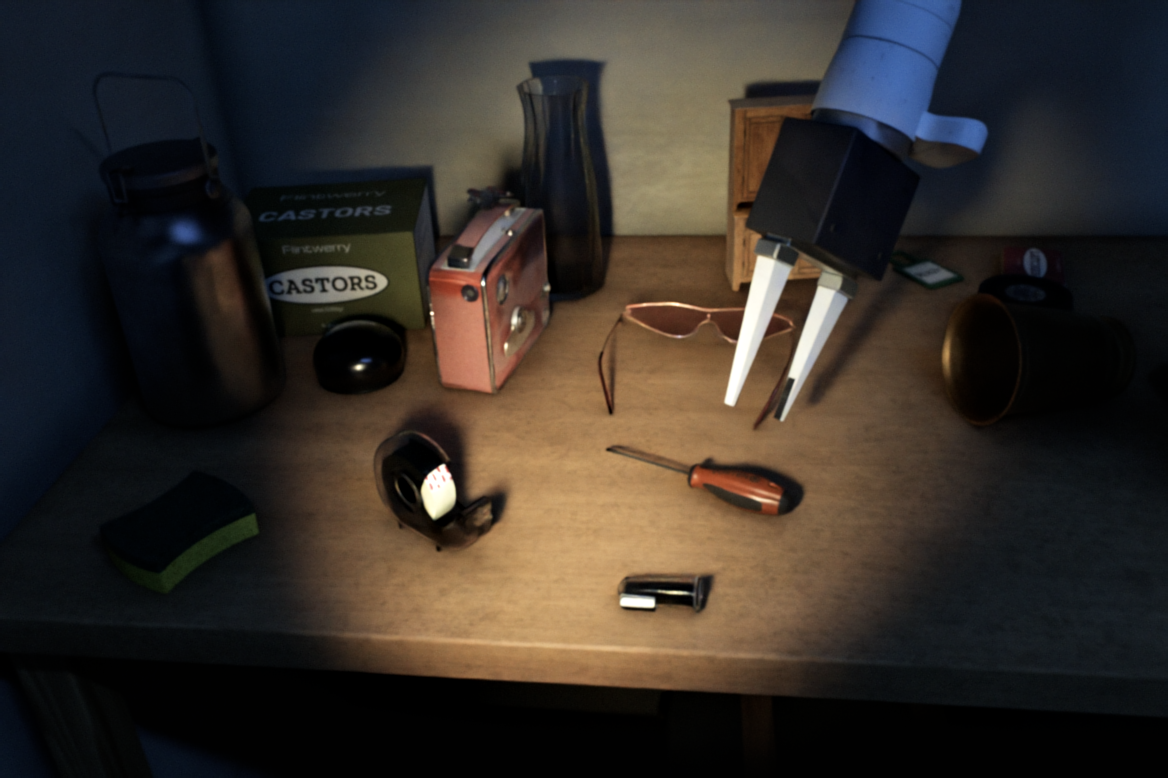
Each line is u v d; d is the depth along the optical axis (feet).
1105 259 3.545
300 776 4.734
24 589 2.405
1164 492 2.487
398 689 5.323
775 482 2.597
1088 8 3.355
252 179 4.008
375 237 3.213
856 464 2.642
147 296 2.727
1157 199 3.632
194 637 2.288
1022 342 2.572
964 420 2.782
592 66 3.638
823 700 3.990
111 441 2.911
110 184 2.628
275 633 2.252
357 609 2.291
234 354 2.867
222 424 2.955
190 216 2.694
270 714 4.391
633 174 3.816
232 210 2.784
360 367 3.007
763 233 2.430
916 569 2.307
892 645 2.122
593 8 3.541
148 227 2.667
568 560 2.391
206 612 2.308
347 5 3.635
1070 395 2.679
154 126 3.391
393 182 3.575
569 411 2.918
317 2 3.643
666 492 2.586
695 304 3.421
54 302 2.890
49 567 2.466
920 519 2.449
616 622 2.217
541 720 5.291
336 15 3.657
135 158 2.721
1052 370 2.614
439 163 3.885
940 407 2.840
